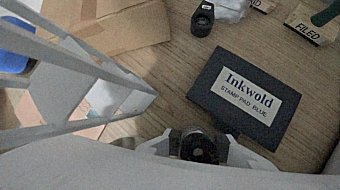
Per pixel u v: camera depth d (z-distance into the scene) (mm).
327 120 87
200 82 97
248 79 92
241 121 87
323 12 79
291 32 106
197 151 77
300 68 99
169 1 132
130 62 124
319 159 83
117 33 91
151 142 66
